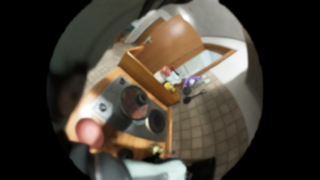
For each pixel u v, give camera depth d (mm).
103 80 253
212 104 306
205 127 257
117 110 252
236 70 192
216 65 419
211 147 143
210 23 395
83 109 128
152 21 1650
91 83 730
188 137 295
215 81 365
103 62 1059
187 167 76
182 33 851
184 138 309
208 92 380
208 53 1463
